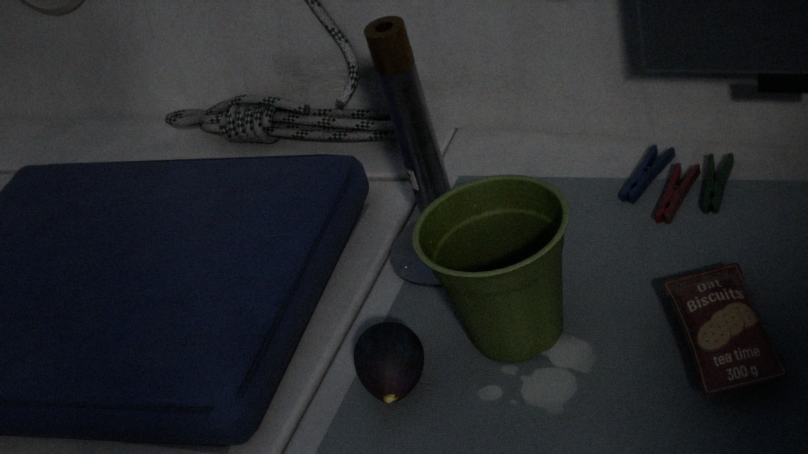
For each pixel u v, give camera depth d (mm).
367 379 1059
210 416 1064
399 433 1055
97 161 1481
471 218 1096
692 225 1156
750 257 1108
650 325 1077
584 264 1152
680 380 1024
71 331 1165
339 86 1402
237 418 1063
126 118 1536
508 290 1016
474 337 1079
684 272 1114
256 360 1091
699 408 999
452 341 1120
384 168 1336
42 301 1209
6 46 1556
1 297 1230
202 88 1475
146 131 1504
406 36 1085
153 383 1091
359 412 1083
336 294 1206
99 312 1175
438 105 1357
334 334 1166
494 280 1007
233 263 1185
